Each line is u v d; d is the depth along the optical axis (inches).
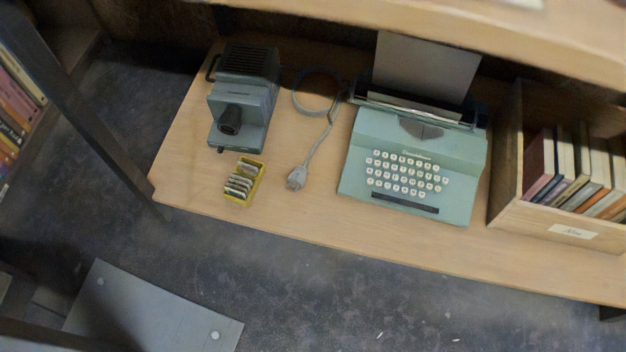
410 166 35.40
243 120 37.38
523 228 32.96
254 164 36.99
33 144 44.05
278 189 36.59
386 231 34.66
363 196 35.22
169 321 36.11
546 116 36.38
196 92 41.75
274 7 11.70
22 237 40.31
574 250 33.30
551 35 9.84
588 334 34.80
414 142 34.53
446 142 34.44
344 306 37.17
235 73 35.94
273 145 38.66
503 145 34.48
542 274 32.47
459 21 10.38
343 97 41.08
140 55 51.93
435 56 31.37
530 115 36.99
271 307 37.22
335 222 35.11
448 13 10.26
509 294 37.13
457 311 36.63
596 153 28.77
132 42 53.17
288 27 44.62
